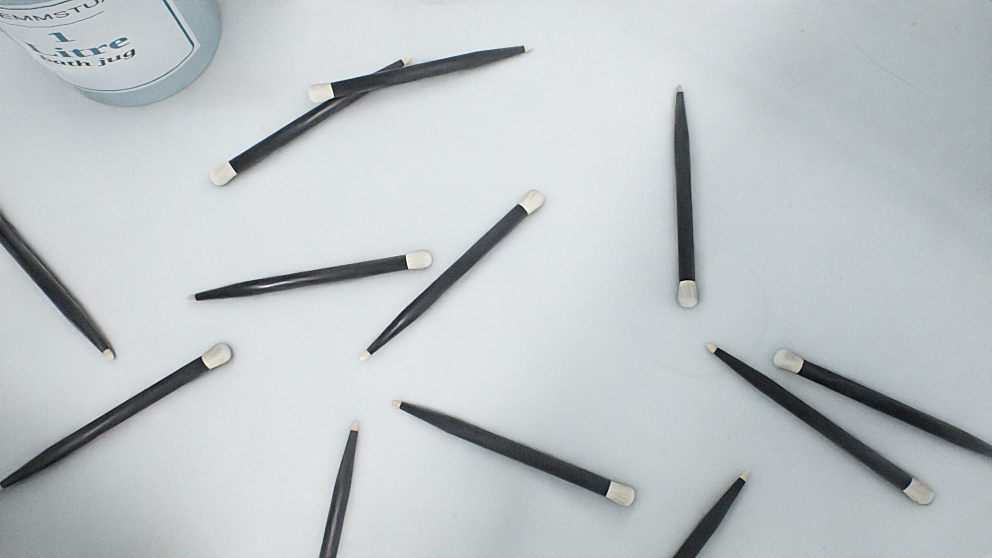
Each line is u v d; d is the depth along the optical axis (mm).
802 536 381
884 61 405
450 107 440
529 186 428
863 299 412
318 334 406
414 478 387
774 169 431
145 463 389
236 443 391
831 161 432
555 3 457
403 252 418
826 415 396
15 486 386
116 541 379
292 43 450
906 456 391
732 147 434
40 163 430
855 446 384
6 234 411
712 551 379
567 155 432
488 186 428
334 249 418
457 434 386
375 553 378
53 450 382
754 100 441
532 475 388
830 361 403
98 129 435
